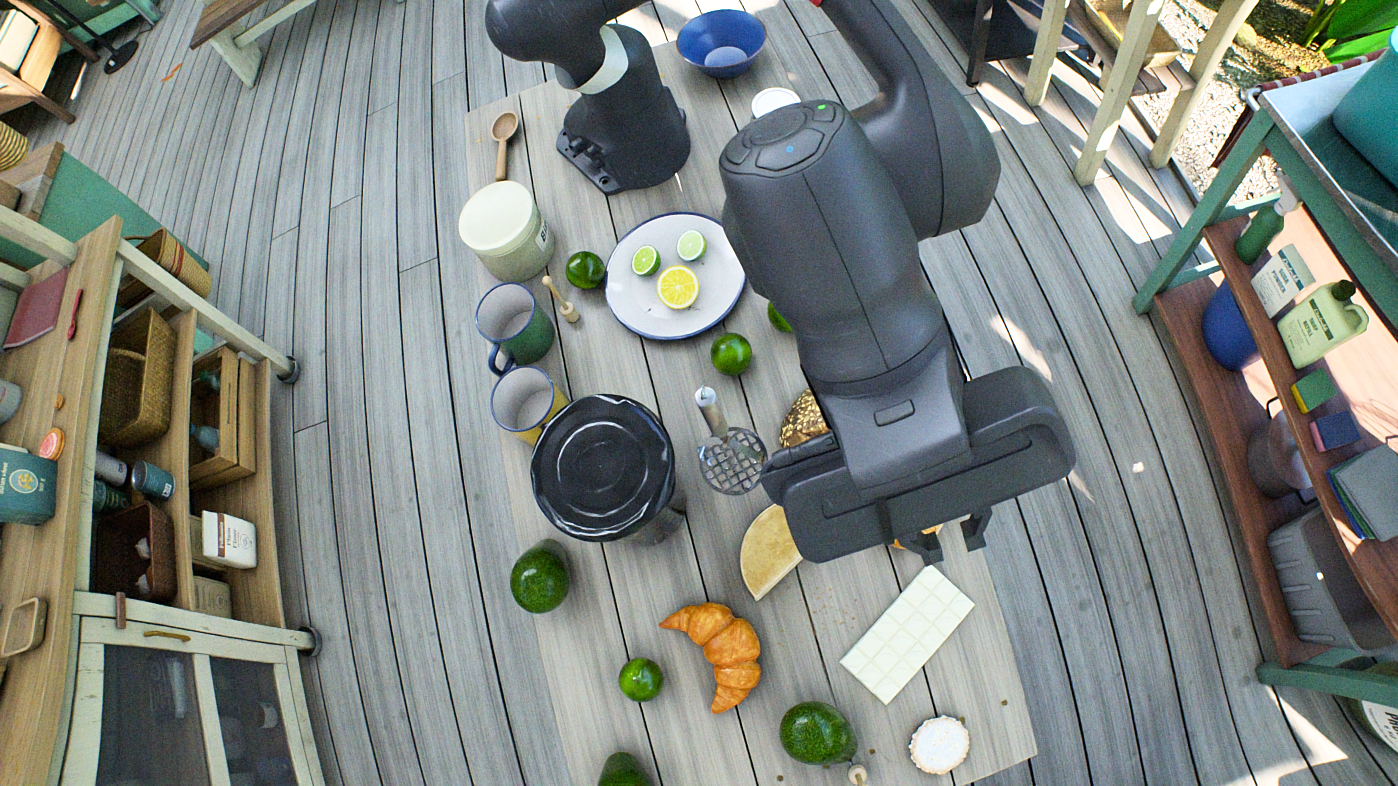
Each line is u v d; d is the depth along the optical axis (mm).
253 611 1593
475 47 2401
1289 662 1142
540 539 876
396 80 2428
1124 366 1603
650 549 849
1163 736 1264
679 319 945
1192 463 1481
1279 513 1264
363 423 1909
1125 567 1438
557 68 869
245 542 1604
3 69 2885
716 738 759
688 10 2271
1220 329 1344
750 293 945
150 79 3135
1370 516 908
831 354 372
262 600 1600
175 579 1254
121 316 1471
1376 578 907
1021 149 1868
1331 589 1168
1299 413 1039
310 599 1750
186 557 1279
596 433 705
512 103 1150
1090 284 1694
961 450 336
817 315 355
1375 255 770
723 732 760
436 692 1610
